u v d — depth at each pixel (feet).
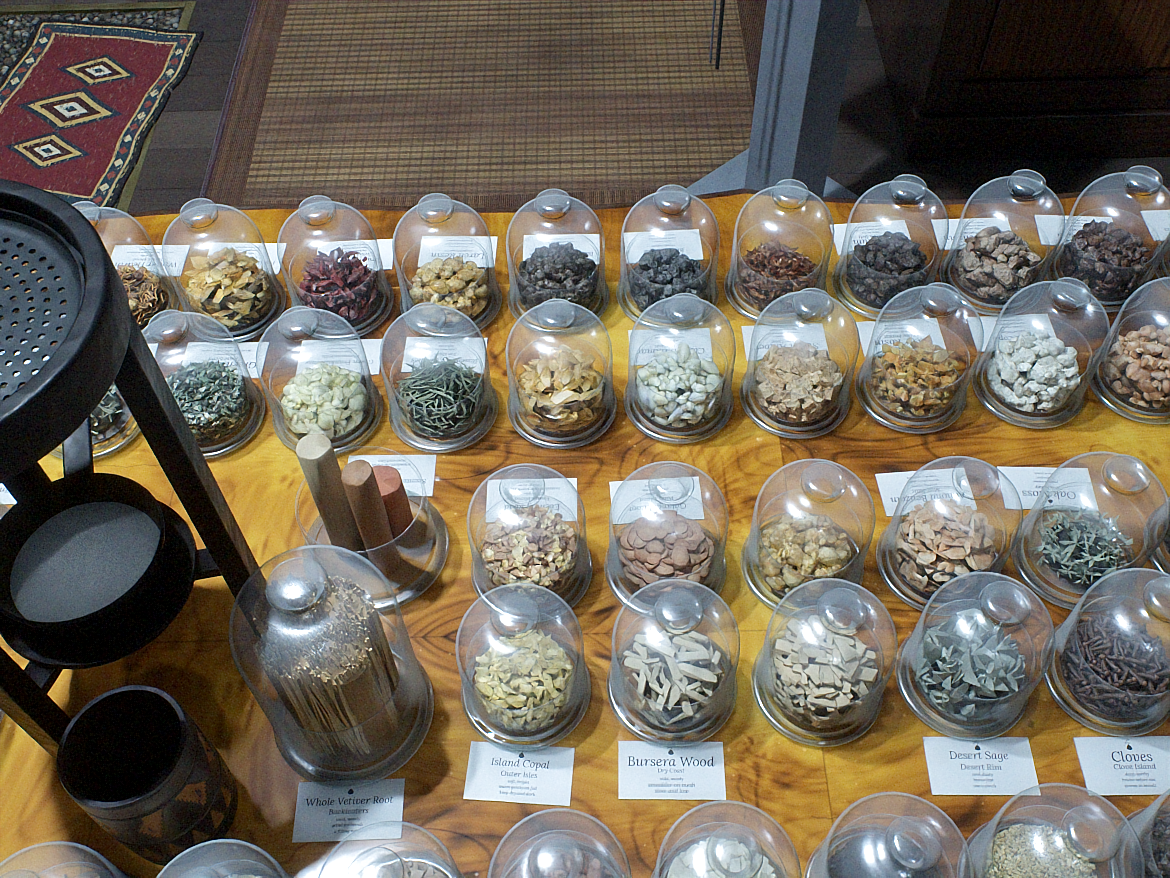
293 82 8.291
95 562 2.533
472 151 7.803
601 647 2.850
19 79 8.339
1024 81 7.219
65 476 2.588
